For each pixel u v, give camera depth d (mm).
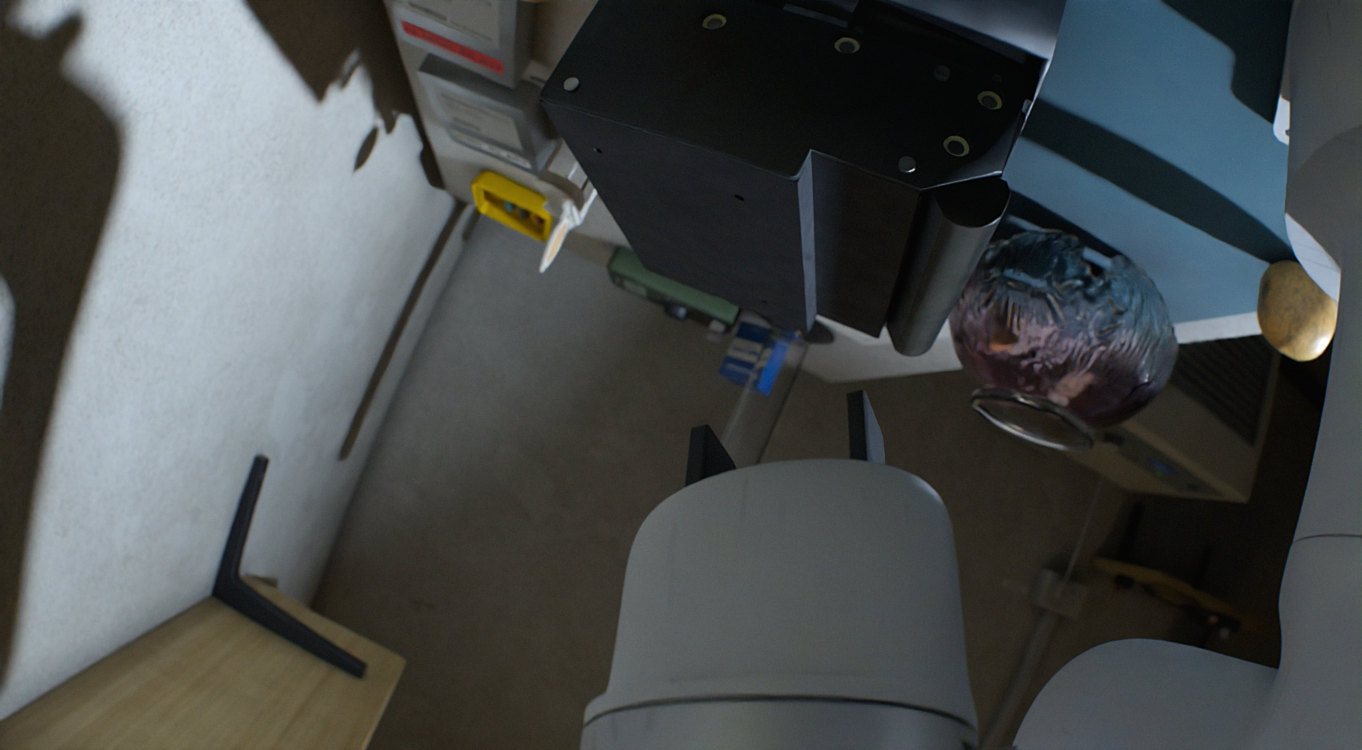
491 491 1422
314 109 509
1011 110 236
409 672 1358
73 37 202
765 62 250
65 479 329
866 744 104
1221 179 286
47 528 315
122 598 451
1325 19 147
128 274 343
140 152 304
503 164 776
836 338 884
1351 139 134
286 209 549
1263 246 310
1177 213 331
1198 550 1854
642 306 1510
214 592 686
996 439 1687
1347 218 155
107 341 343
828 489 147
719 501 152
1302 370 2013
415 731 1350
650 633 141
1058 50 272
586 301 1484
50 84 202
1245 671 156
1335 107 139
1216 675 161
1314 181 158
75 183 255
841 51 252
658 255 400
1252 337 1191
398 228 918
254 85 398
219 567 690
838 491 146
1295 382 1998
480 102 547
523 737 1404
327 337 819
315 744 536
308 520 1059
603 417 1481
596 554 1464
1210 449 1150
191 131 349
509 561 1422
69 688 353
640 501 1490
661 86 253
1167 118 272
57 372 294
